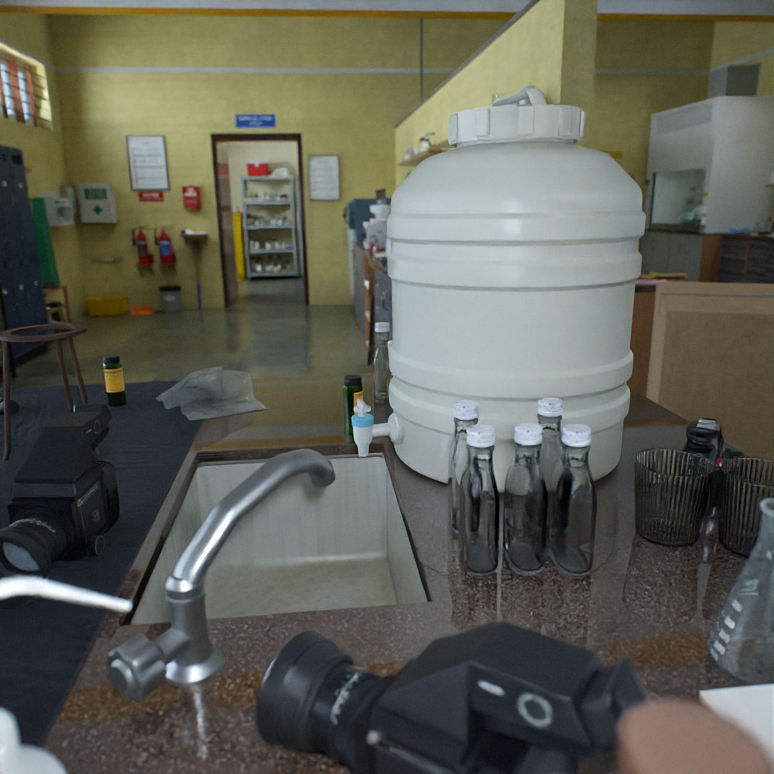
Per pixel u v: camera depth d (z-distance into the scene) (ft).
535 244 2.605
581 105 9.787
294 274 39.459
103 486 2.572
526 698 1.137
